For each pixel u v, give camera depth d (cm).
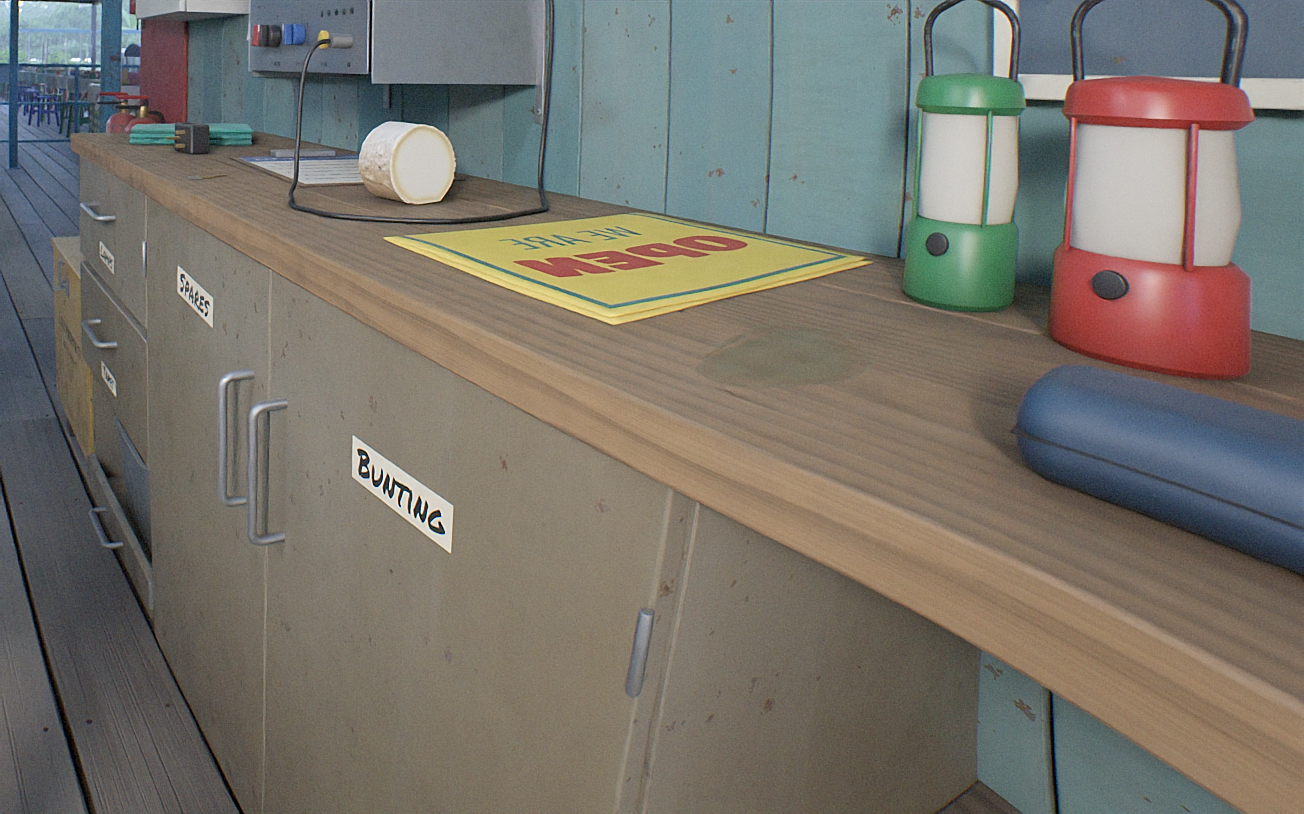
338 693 65.5
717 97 79.9
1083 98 36.8
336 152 147.1
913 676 47.2
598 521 39.8
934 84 47.4
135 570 135.4
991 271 44.2
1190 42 41.6
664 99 86.5
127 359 136.0
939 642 48.4
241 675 87.7
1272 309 39.9
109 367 149.5
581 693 39.3
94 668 125.8
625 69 91.8
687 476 33.1
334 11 103.8
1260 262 40.2
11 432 221.0
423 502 55.0
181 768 103.7
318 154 135.8
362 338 63.7
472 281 58.9
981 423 29.6
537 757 41.8
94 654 129.7
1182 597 19.3
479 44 101.7
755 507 29.6
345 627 64.8
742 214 76.6
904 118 61.0
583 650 39.6
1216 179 33.2
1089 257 36.2
